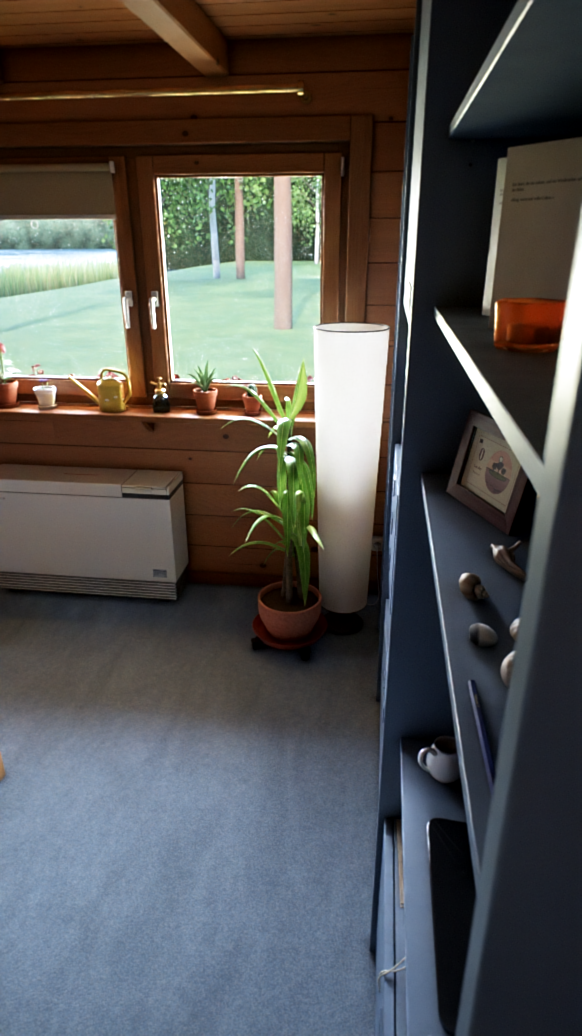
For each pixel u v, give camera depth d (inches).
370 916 70.11
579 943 8.37
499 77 23.51
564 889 8.04
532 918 8.31
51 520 125.66
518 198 28.62
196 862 76.21
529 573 7.12
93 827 80.76
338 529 110.66
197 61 93.35
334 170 106.02
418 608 50.58
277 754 92.13
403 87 99.47
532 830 7.75
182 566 131.00
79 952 66.63
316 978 64.25
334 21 91.65
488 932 8.52
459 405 44.17
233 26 93.80
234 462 126.75
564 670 6.86
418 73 68.25
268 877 74.41
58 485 122.52
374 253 109.00
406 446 45.75
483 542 35.63
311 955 66.31
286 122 102.71
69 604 129.98
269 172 107.41
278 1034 59.74
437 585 31.30
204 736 95.48
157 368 122.68
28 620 124.56
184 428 125.41
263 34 97.44
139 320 119.82
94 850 77.73
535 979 8.73
